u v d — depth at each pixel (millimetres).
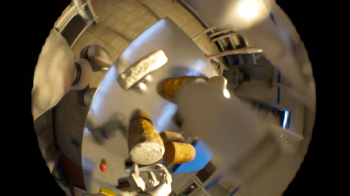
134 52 150
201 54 234
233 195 594
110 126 156
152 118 205
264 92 1322
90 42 485
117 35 662
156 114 208
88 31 387
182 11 926
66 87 85
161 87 199
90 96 244
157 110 207
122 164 183
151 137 125
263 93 1344
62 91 68
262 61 1057
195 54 223
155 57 114
